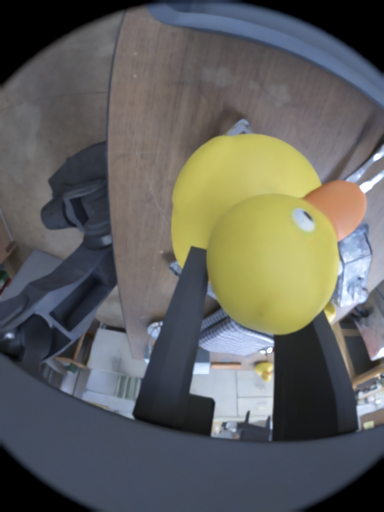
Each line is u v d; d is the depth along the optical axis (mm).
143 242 330
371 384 1227
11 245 1251
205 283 61
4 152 777
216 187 71
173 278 393
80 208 779
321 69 134
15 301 320
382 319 496
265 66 146
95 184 692
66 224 767
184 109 189
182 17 73
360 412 1637
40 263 1289
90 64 543
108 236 461
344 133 186
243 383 1953
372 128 169
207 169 71
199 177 73
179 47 136
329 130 187
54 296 354
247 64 147
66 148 834
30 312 317
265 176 64
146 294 435
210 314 484
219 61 147
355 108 158
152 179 252
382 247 309
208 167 70
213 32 114
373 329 566
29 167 881
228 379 1962
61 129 757
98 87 635
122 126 201
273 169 63
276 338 74
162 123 201
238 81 163
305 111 177
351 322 2025
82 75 577
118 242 332
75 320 434
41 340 363
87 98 666
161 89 172
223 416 1676
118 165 237
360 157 203
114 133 207
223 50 137
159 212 289
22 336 312
